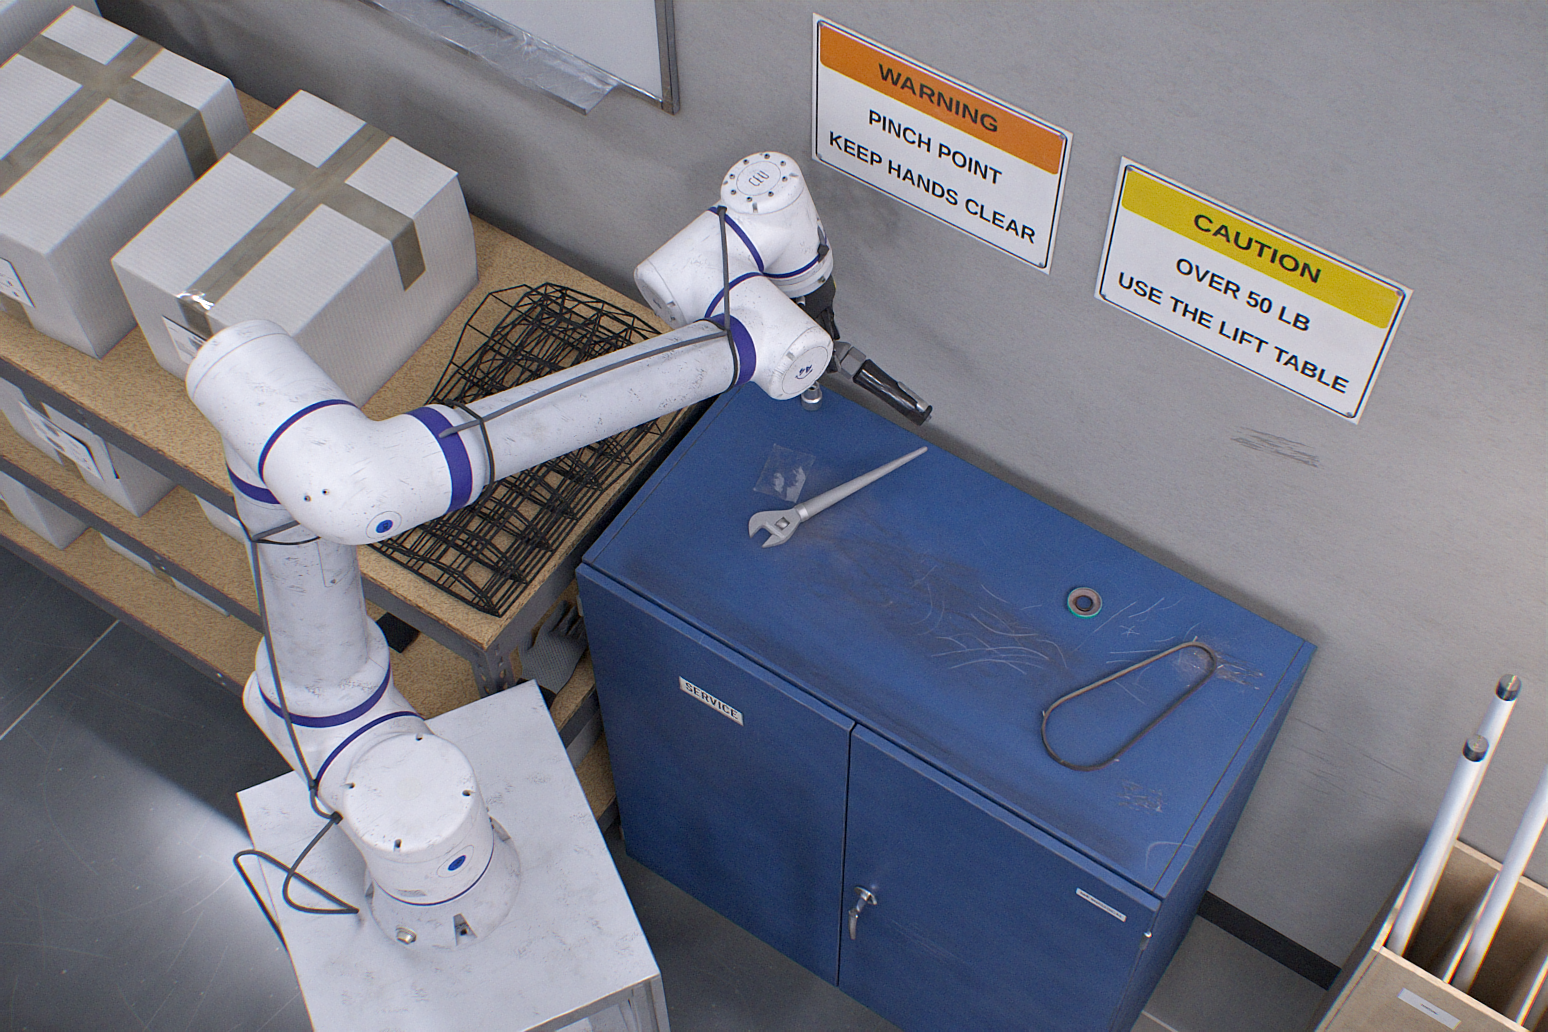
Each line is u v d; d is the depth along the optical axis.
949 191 2.507
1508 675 2.490
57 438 3.274
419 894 2.467
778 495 2.842
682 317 2.367
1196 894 3.202
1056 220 2.431
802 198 2.389
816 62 2.470
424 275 2.922
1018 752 2.627
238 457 2.045
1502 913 2.789
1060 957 2.807
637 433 2.863
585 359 3.004
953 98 2.374
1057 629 2.728
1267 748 2.896
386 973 2.566
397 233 2.809
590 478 2.848
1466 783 2.497
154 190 2.922
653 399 2.198
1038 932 2.786
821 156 2.603
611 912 2.612
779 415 2.918
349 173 2.867
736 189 2.387
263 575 2.214
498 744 2.741
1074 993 2.877
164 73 2.970
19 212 2.821
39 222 2.812
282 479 1.967
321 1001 2.546
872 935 3.191
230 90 2.975
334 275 2.766
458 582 2.792
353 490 1.947
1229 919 3.573
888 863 2.920
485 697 2.893
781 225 2.387
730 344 2.265
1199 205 2.270
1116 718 2.656
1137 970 2.769
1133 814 2.581
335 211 2.829
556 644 3.174
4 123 2.911
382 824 2.371
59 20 3.024
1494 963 3.123
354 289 2.782
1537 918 2.954
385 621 3.210
